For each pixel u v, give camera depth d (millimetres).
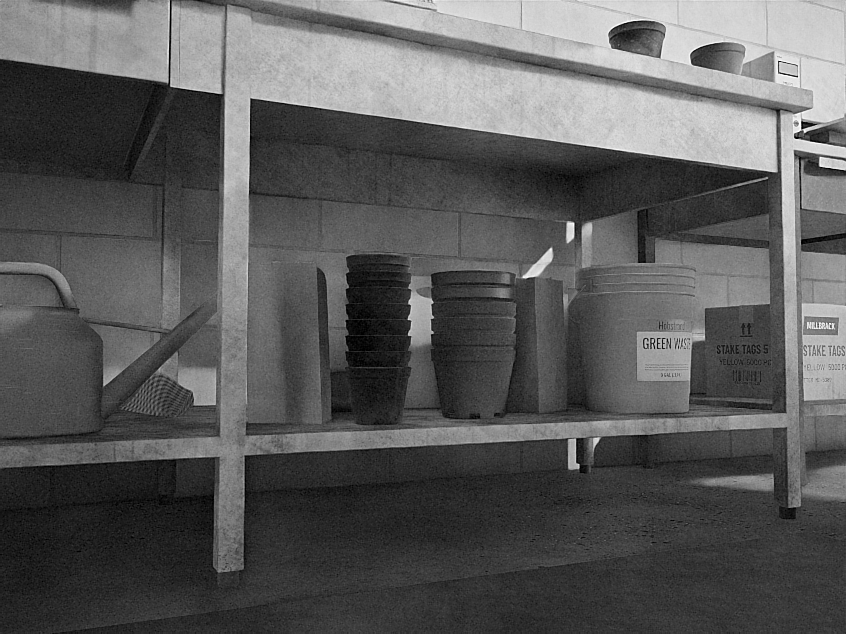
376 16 1250
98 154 1586
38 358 1124
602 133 1482
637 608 1029
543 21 2382
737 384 2241
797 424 1656
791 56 2158
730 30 2714
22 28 1059
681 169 1951
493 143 1958
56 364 1137
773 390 1676
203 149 1854
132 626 956
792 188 1681
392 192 2057
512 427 1360
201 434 1176
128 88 1191
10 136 1456
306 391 1365
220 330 1162
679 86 1540
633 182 2112
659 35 1579
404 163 2075
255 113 1719
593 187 2269
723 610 1022
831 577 1175
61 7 1081
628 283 1609
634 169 2110
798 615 1003
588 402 1693
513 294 1497
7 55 1050
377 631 941
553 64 1425
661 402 1608
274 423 1367
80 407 1160
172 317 1799
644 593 1094
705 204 2194
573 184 2305
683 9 2626
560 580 1156
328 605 1038
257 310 1381
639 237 2425
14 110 1301
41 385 1124
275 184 1924
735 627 958
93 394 1182
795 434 1653
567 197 2294
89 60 1093
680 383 1630
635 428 1473
